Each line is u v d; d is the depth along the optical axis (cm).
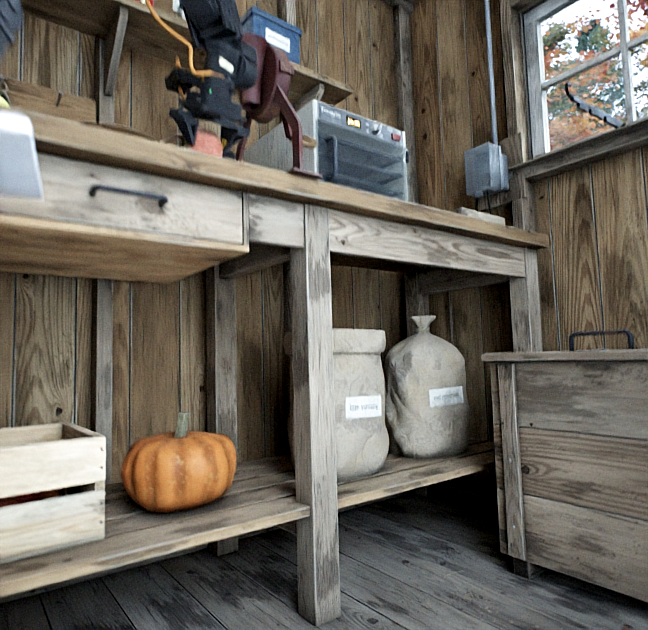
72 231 75.8
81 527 80.0
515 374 116.0
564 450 106.2
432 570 118.6
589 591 106.2
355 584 112.4
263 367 159.2
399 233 118.7
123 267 105.4
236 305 155.1
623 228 141.1
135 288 136.9
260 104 108.6
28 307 121.1
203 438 98.7
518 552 112.8
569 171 154.1
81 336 127.7
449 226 124.0
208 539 84.6
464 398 146.7
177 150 82.0
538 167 155.8
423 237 123.8
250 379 155.8
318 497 97.7
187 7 83.0
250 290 158.5
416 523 152.0
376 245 113.8
